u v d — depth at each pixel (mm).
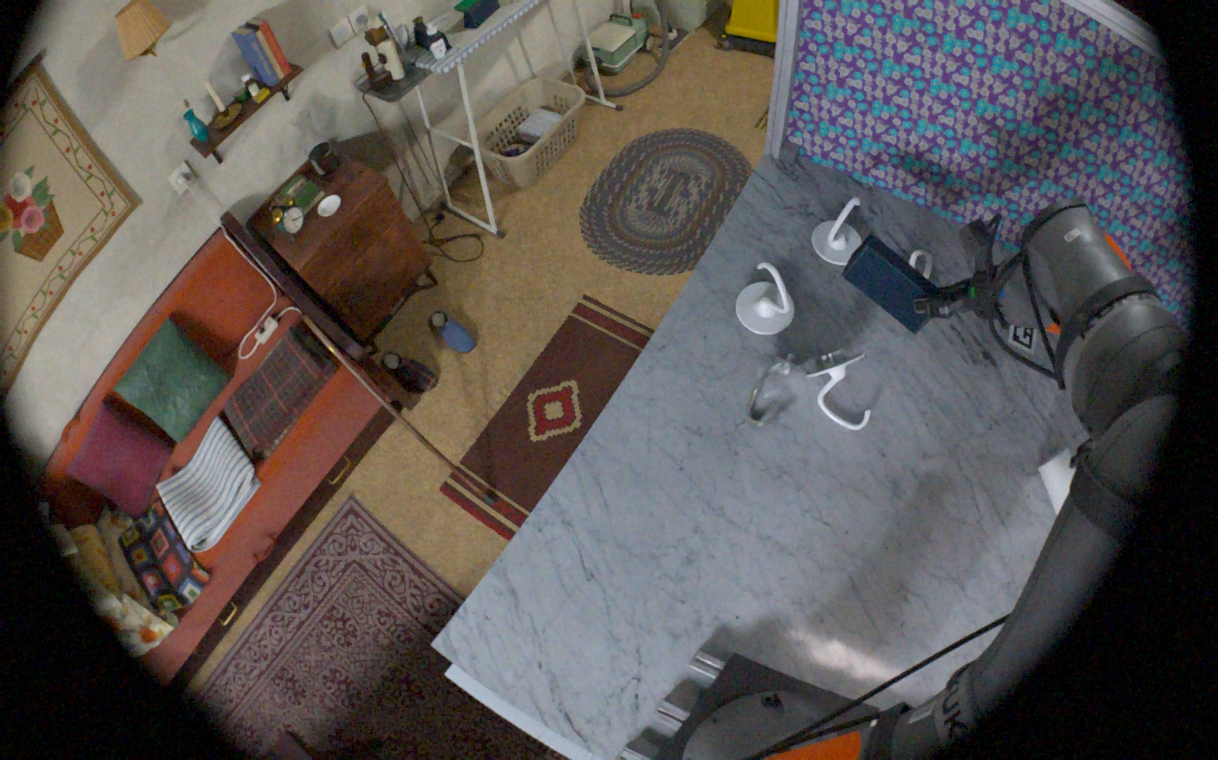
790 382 924
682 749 541
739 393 928
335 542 1597
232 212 1624
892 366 905
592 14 2950
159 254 1402
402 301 2178
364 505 1687
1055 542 192
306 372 1473
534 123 2564
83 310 1166
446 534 1610
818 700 553
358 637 1378
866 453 819
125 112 1122
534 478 1702
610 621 719
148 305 1410
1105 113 628
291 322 1664
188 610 1104
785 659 634
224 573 1238
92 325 1210
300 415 1443
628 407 942
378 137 2092
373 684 1270
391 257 1890
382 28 1573
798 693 568
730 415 906
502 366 1972
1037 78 704
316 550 1578
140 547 1122
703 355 982
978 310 599
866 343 943
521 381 1926
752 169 2392
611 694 640
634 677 655
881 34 880
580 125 2710
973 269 993
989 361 865
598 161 2538
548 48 2767
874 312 978
